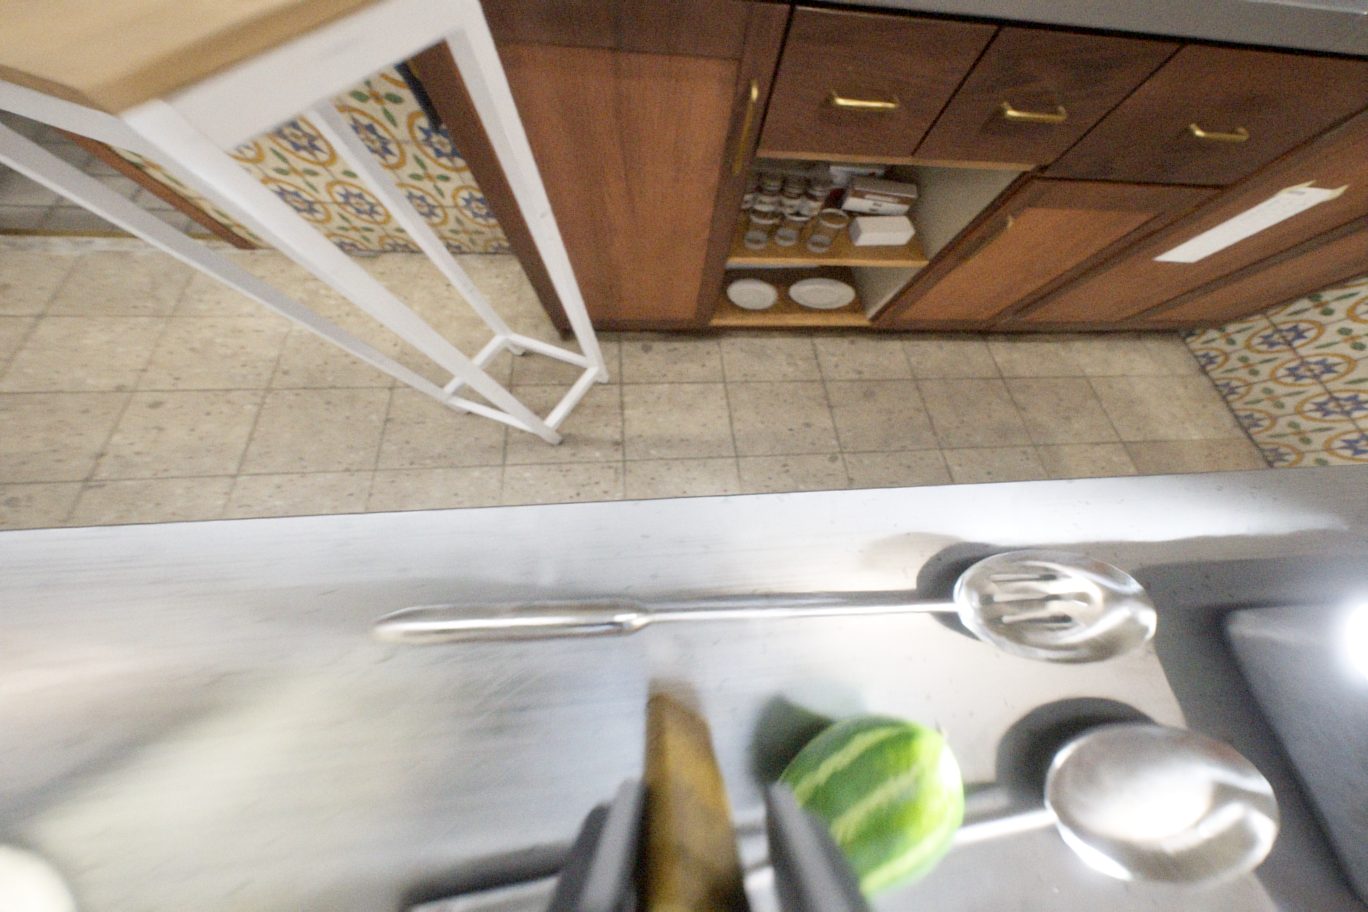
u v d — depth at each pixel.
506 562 0.139
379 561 0.135
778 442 1.141
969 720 0.133
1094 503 0.170
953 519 0.161
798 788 0.104
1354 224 0.832
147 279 1.159
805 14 0.436
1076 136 0.601
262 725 0.115
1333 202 0.769
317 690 0.120
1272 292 1.124
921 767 0.098
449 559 0.138
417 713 0.120
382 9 0.267
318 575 0.132
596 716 0.124
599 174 0.625
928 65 0.493
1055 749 0.126
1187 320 1.278
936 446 1.185
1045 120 0.548
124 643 0.120
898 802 0.093
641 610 0.125
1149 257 0.915
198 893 0.101
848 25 0.448
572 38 0.446
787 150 0.598
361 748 0.116
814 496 0.159
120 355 1.060
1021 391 1.298
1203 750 0.128
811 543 0.152
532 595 0.136
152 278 1.162
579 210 0.695
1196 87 0.538
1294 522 0.176
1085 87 0.530
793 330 1.295
